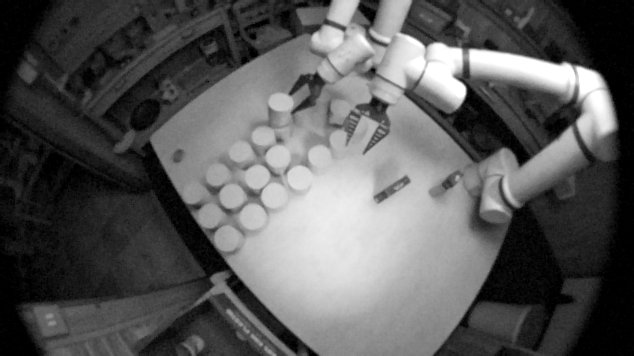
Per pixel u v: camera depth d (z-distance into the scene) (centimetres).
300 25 137.7
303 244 79.6
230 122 97.0
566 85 19.2
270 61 111.9
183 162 89.9
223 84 105.7
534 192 41.2
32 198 150.2
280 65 110.6
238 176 88.0
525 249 147.0
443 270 75.5
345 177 88.6
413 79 43.6
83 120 91.4
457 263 76.2
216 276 71.9
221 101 101.5
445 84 40.7
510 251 147.8
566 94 20.4
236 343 62.7
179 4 109.5
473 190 85.0
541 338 99.1
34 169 90.0
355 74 107.9
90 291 124.4
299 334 67.8
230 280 143.3
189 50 176.8
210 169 78.4
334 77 61.4
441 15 104.3
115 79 95.1
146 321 55.3
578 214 89.4
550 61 58.9
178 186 86.0
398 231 81.4
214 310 66.9
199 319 65.1
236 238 70.2
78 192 160.2
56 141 58.3
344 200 85.4
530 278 134.4
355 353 64.7
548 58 60.0
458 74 44.8
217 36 188.7
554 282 125.9
